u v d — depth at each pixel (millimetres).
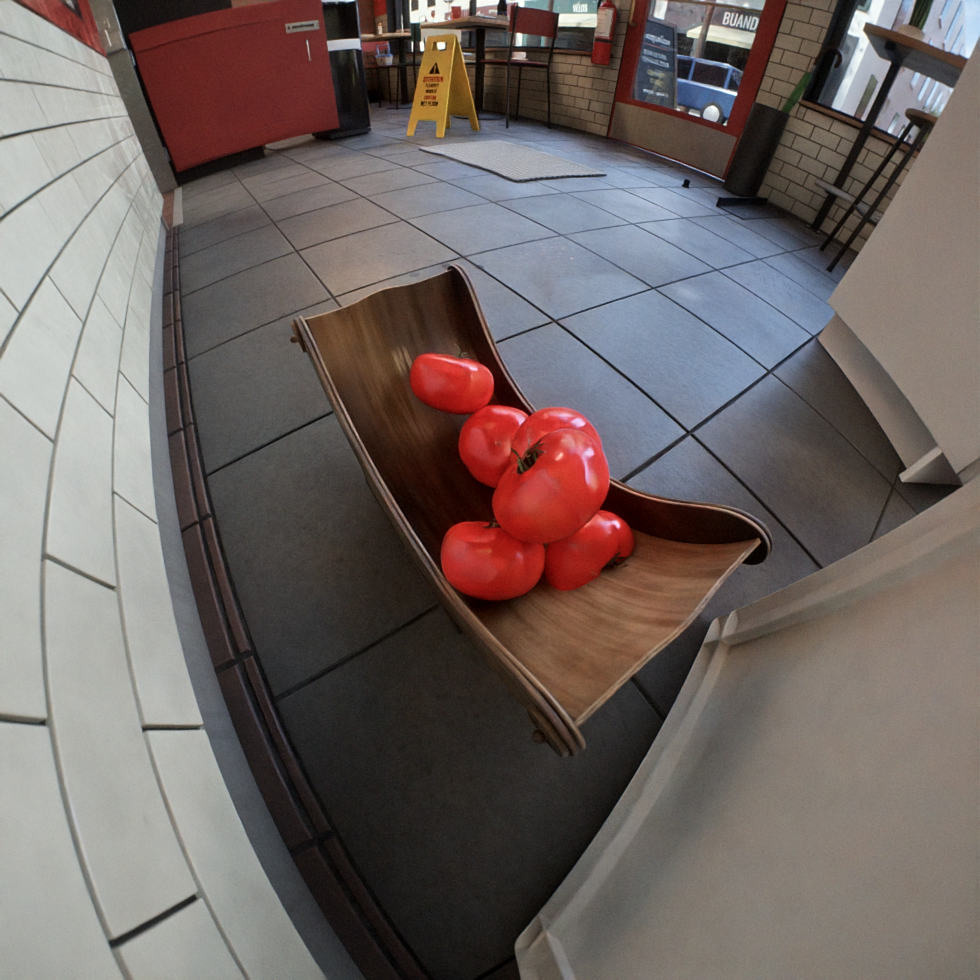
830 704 156
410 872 248
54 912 52
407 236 875
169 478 449
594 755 306
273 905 150
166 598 257
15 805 66
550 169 1330
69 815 86
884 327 496
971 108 196
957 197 284
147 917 83
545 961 176
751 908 104
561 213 1009
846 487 479
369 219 955
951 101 221
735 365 624
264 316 674
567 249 851
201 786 173
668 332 666
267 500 447
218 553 405
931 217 343
